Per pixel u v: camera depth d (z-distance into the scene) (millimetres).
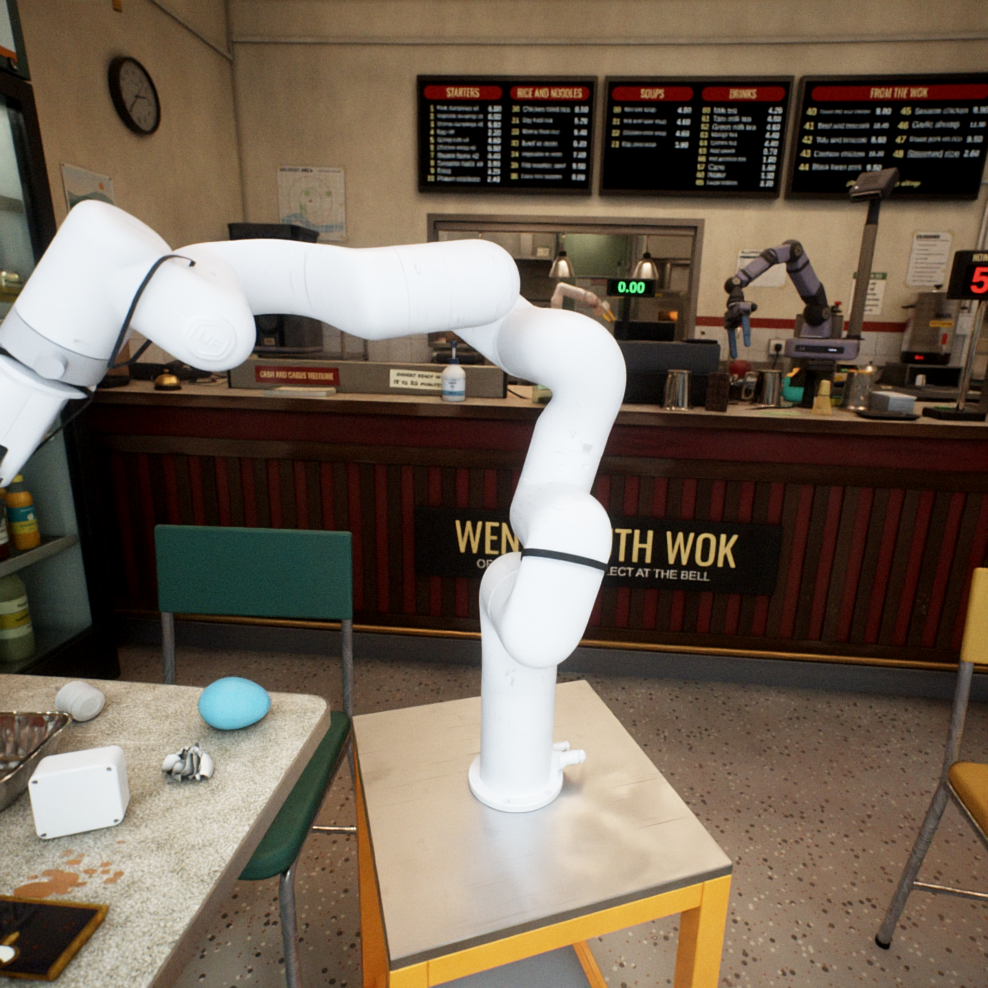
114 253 496
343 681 1266
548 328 684
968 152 3673
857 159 3724
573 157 3842
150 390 2203
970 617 1145
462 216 4036
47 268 501
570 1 3697
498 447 2150
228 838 622
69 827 619
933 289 3706
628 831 803
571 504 687
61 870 585
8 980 494
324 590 1234
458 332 769
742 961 1321
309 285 645
